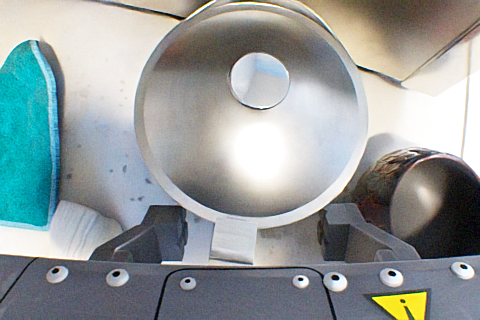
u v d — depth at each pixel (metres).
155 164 0.124
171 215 0.126
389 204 0.167
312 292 0.075
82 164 0.226
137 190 0.224
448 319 0.064
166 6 0.211
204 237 0.220
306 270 0.083
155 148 0.124
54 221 0.191
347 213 0.122
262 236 0.221
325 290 0.075
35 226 0.213
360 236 0.112
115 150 0.229
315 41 0.131
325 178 0.122
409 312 0.067
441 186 0.212
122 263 0.088
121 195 0.224
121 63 0.241
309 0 0.169
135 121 0.126
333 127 0.121
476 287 0.071
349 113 0.126
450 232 0.206
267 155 0.115
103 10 0.249
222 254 0.110
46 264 0.086
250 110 0.114
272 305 0.072
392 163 0.183
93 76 0.238
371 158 0.233
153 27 0.246
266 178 0.117
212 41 0.125
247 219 0.121
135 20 0.247
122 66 0.240
